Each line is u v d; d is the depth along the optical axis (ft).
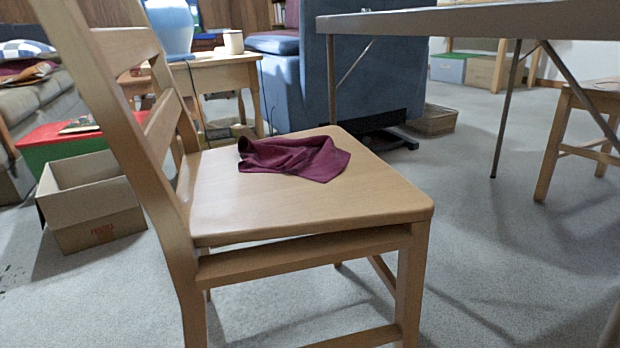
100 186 3.755
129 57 1.394
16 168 5.157
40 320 2.990
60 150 4.804
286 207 1.640
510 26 1.417
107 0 14.337
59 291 3.313
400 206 1.582
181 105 2.308
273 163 2.058
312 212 1.583
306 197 1.719
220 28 15.347
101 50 1.092
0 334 2.876
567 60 9.268
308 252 1.519
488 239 3.630
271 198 1.733
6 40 10.946
